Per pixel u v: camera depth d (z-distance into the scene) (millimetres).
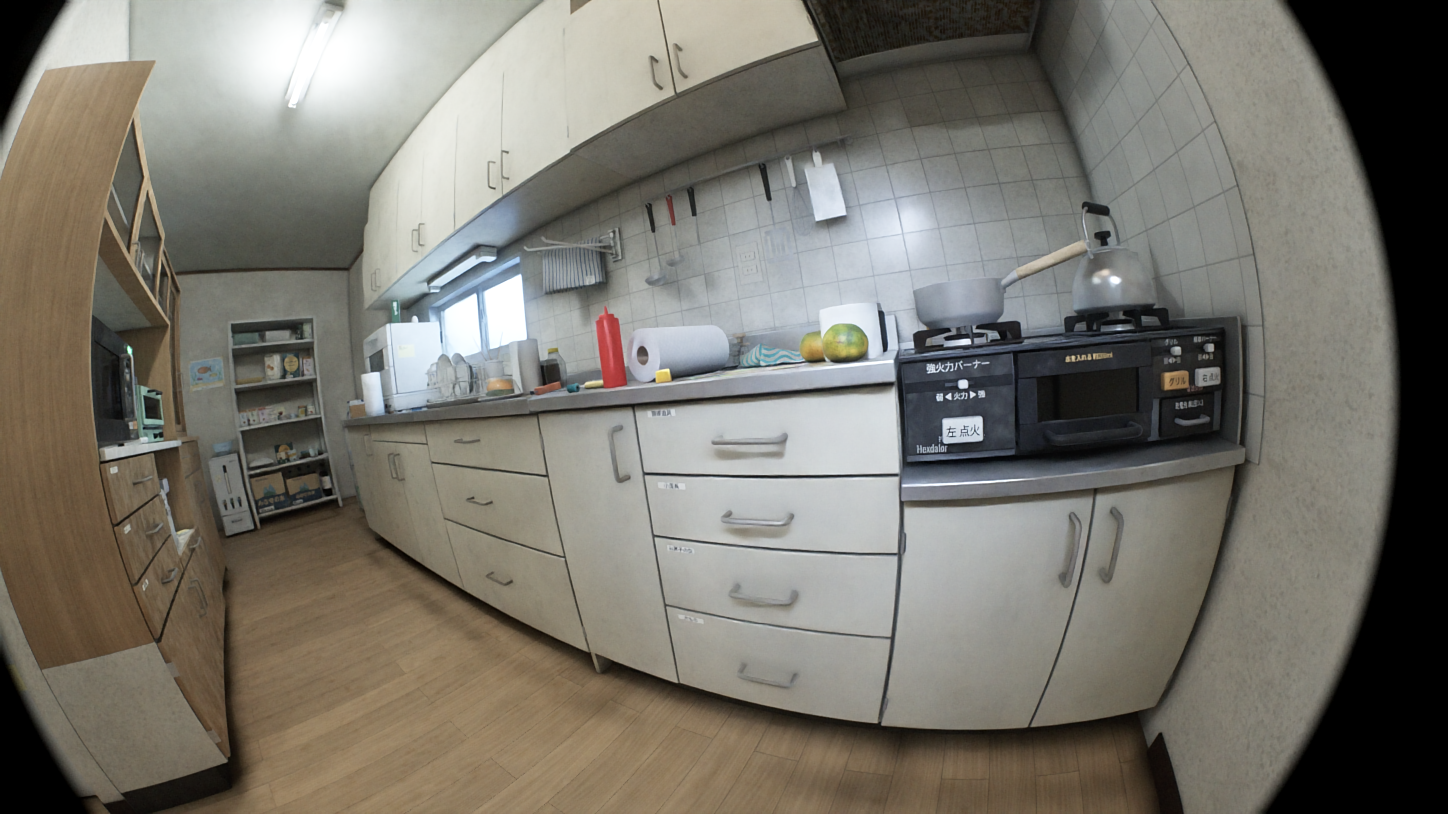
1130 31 212
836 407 605
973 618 499
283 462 2646
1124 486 355
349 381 3610
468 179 1445
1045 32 504
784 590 684
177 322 1284
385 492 1822
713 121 1054
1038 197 743
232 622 958
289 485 2671
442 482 1351
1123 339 365
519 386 1393
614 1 953
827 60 759
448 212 1548
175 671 276
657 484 806
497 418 1079
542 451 988
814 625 658
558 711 876
